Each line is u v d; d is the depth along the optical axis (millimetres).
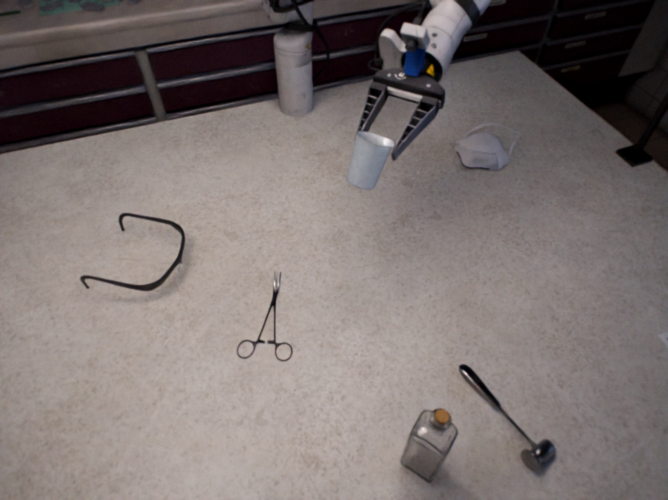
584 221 1054
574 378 817
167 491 701
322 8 1686
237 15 1599
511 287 939
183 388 802
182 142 1224
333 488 705
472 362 836
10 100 1569
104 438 749
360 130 738
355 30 1810
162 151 1201
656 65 2557
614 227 1043
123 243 1006
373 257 985
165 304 909
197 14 1551
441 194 1106
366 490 703
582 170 1163
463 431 759
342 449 740
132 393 796
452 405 786
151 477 713
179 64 1674
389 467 724
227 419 769
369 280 948
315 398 792
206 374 819
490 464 728
